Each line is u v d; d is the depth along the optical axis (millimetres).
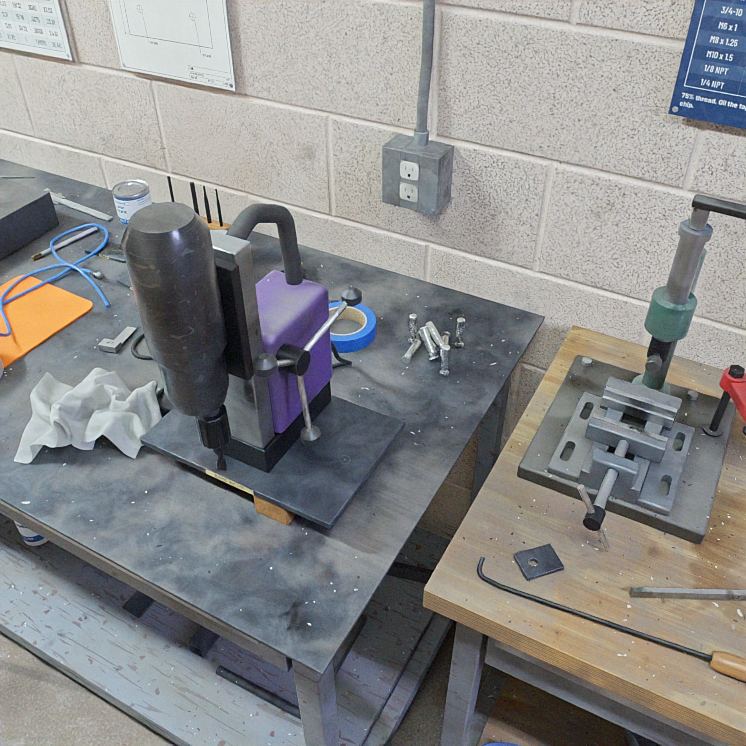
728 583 892
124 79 1479
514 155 1175
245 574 905
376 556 926
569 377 1146
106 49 1455
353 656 1545
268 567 913
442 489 1747
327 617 861
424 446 1069
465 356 1224
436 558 1731
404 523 965
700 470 999
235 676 1490
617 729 1424
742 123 971
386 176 1238
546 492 1004
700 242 804
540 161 1159
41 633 1580
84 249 1483
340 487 949
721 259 1106
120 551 930
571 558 922
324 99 1282
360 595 883
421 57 1134
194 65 1357
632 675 804
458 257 1340
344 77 1238
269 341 862
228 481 963
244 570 910
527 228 1237
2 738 1619
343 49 1208
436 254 1359
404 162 1204
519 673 964
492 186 1223
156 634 1581
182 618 1611
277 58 1279
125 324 1292
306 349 885
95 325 1290
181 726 1430
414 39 1140
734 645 830
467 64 1122
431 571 1698
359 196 1367
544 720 1439
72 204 1618
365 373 1192
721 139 1008
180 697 1475
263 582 897
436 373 1192
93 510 980
